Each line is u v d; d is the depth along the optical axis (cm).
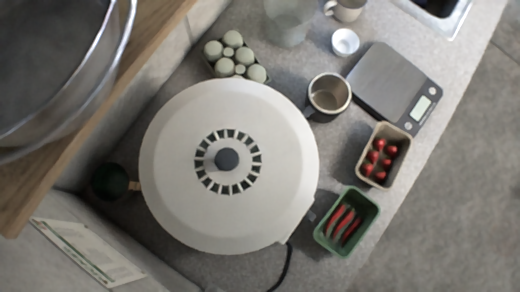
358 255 93.5
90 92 26.8
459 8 107.2
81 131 36.5
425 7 126.1
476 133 194.2
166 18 38.8
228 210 72.1
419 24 106.0
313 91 97.8
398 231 184.1
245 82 78.4
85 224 73.8
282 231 72.7
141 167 74.9
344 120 100.2
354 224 93.4
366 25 105.6
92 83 30.0
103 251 63.8
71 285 41.9
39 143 26.0
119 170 94.8
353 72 99.6
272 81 102.0
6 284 30.9
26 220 36.0
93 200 95.5
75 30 38.1
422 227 184.5
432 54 104.2
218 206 72.2
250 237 71.7
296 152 74.7
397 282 179.3
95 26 38.1
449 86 102.4
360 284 179.1
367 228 89.2
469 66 103.8
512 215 185.7
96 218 85.0
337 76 91.8
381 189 91.0
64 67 37.2
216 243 71.7
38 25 38.2
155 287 66.1
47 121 27.8
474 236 183.6
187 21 92.0
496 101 198.0
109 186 94.7
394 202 96.1
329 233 94.2
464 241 183.1
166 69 97.8
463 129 194.6
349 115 100.4
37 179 35.4
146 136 76.1
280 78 102.2
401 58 100.6
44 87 36.8
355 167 97.8
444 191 188.1
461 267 180.5
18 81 36.9
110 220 94.3
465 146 192.8
